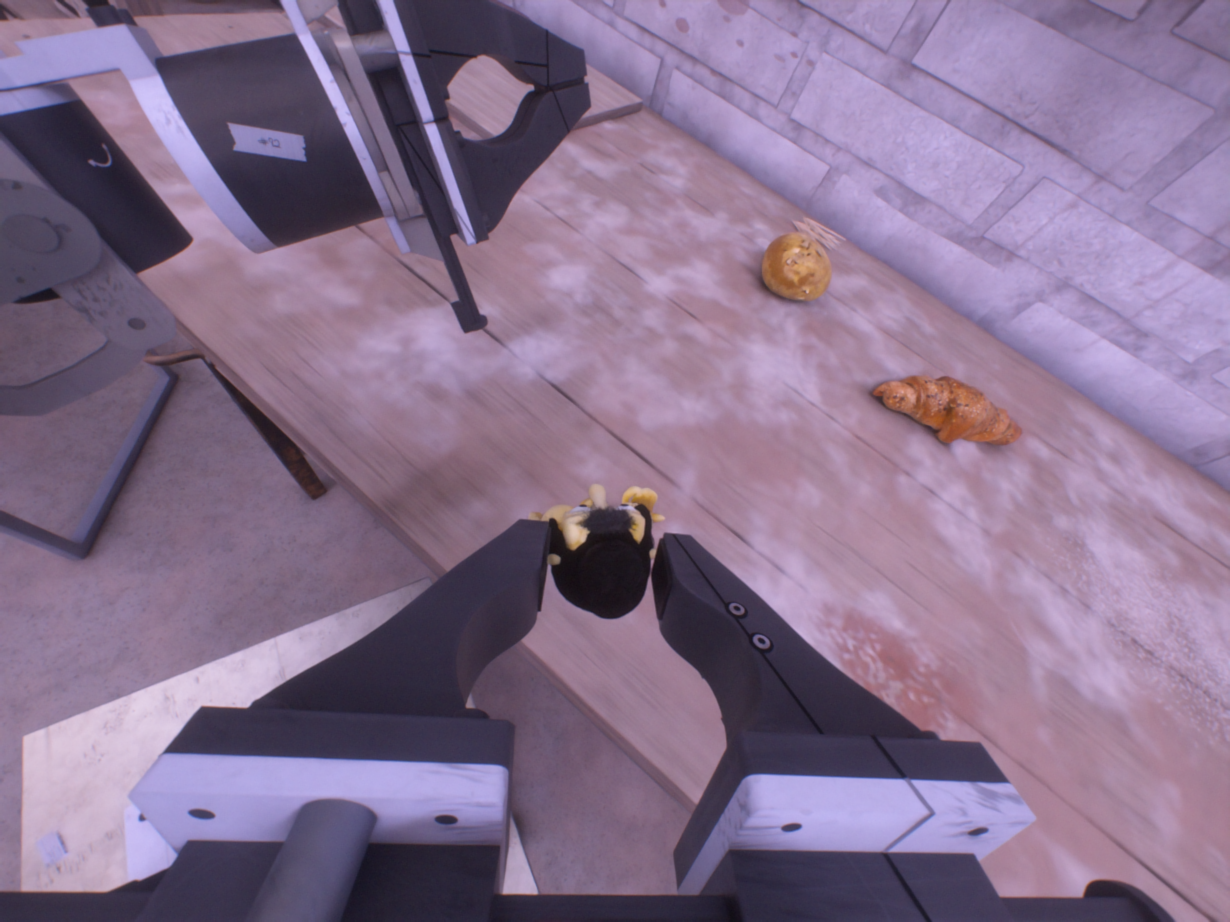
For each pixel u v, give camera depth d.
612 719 0.241
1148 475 0.516
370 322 0.334
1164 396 0.540
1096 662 0.351
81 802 0.429
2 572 0.860
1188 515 0.495
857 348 0.491
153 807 0.051
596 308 0.410
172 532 0.968
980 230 0.551
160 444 1.053
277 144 0.139
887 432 0.430
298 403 0.286
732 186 0.618
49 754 0.440
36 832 0.413
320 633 0.550
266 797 0.051
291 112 0.138
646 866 0.889
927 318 0.570
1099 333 0.542
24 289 0.121
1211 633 0.404
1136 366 0.539
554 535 0.131
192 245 0.327
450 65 0.158
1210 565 0.458
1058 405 0.544
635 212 0.515
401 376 0.317
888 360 0.495
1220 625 0.413
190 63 0.131
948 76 0.488
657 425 0.357
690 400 0.381
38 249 0.117
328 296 0.336
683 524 0.316
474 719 0.061
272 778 0.052
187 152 0.132
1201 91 0.404
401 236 0.188
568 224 0.470
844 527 0.354
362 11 0.142
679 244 0.504
